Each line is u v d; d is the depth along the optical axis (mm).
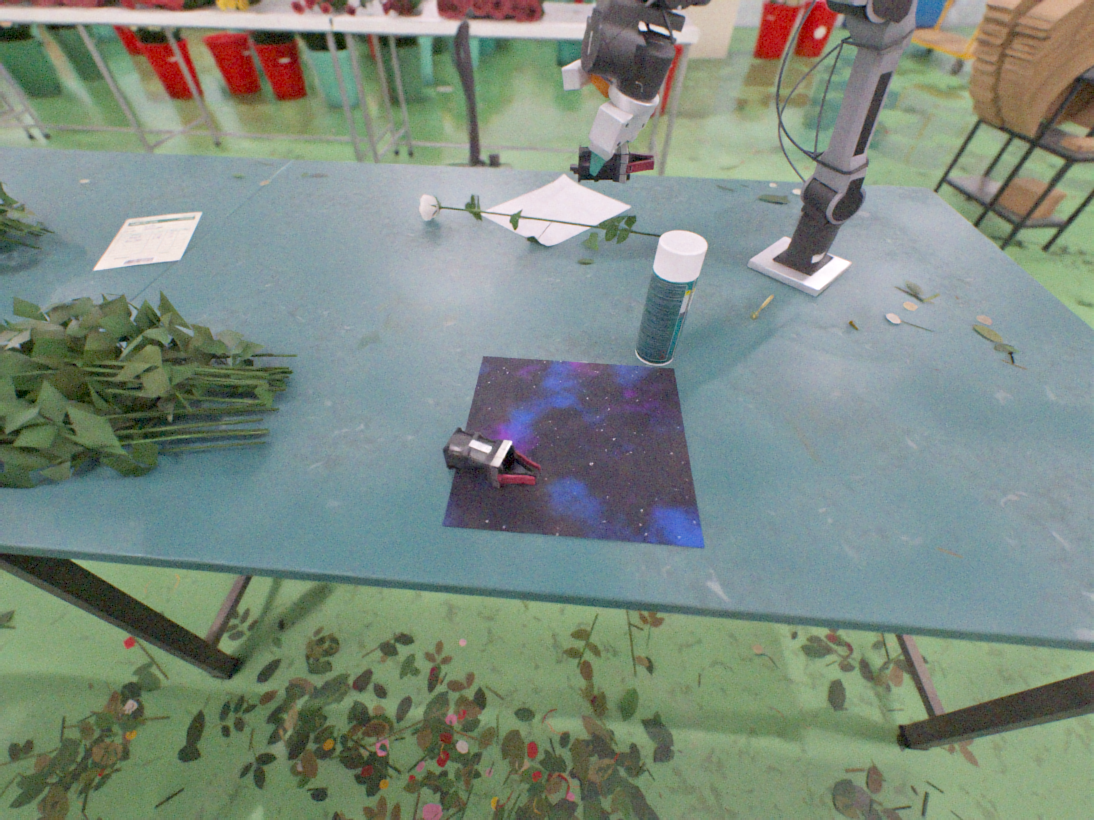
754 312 784
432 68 5050
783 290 853
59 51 5401
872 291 854
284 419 631
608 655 1153
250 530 521
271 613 1212
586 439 610
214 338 744
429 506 544
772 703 1088
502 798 968
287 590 1252
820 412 650
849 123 702
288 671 1122
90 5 2380
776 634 1190
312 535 518
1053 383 694
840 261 893
